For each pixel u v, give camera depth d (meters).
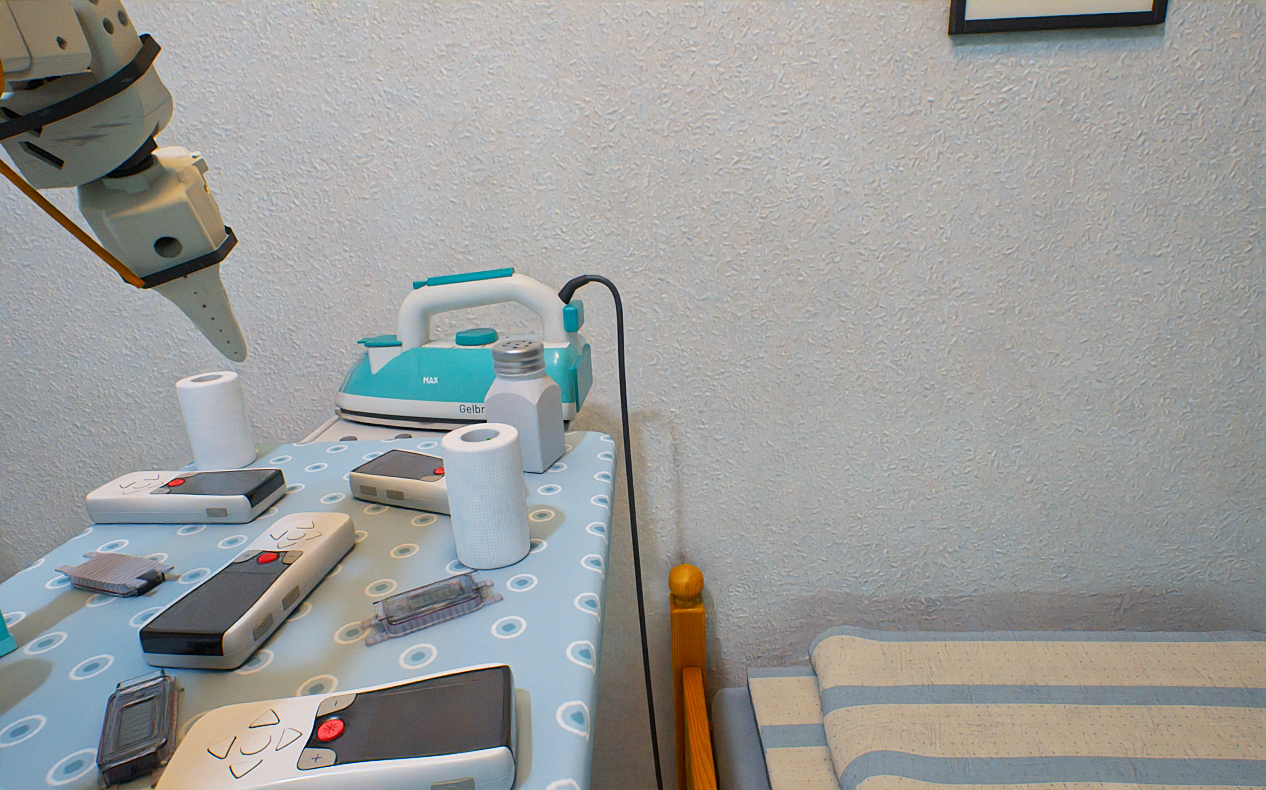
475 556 0.395
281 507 0.492
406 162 0.792
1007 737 0.686
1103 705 0.721
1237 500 0.900
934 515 0.912
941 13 0.740
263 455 0.594
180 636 0.319
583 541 0.424
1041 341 0.842
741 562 0.936
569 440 0.591
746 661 0.982
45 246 0.826
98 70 0.260
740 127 0.776
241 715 0.267
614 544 0.931
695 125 0.776
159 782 0.238
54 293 0.842
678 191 0.797
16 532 0.939
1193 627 0.956
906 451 0.886
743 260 0.819
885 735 0.688
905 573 0.938
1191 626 0.956
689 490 0.906
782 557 0.933
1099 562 0.929
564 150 0.786
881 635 0.843
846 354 0.850
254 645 0.333
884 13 0.741
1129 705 0.719
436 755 0.243
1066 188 0.790
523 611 0.358
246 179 0.800
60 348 0.862
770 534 0.923
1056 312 0.832
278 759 0.246
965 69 0.756
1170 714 0.705
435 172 0.795
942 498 0.905
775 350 0.850
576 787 0.257
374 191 0.802
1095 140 0.775
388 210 0.808
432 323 0.846
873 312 0.835
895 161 0.784
